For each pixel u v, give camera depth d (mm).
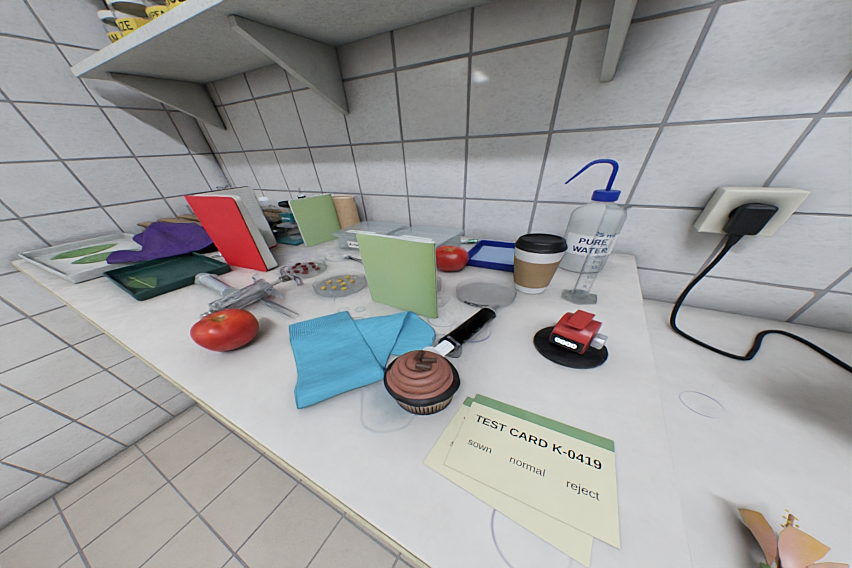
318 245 663
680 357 410
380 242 322
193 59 573
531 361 283
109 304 441
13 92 609
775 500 248
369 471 194
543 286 391
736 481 262
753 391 351
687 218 451
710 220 409
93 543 751
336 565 688
